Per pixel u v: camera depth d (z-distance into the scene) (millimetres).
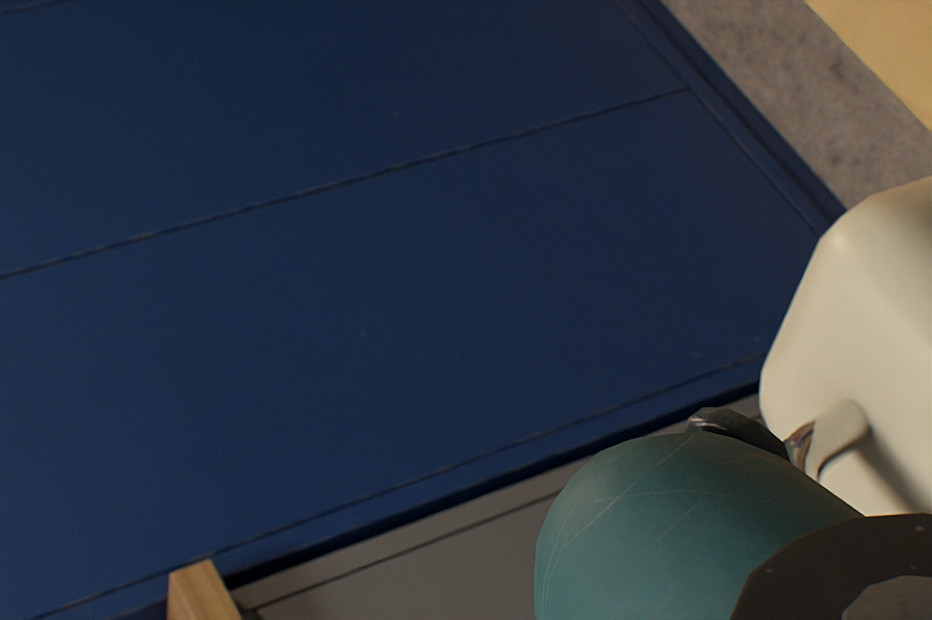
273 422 1667
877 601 95
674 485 107
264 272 1791
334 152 1923
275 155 1906
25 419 1624
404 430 1685
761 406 463
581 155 1983
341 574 1568
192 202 1840
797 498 106
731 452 110
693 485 106
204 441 1640
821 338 425
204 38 2014
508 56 2078
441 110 1996
